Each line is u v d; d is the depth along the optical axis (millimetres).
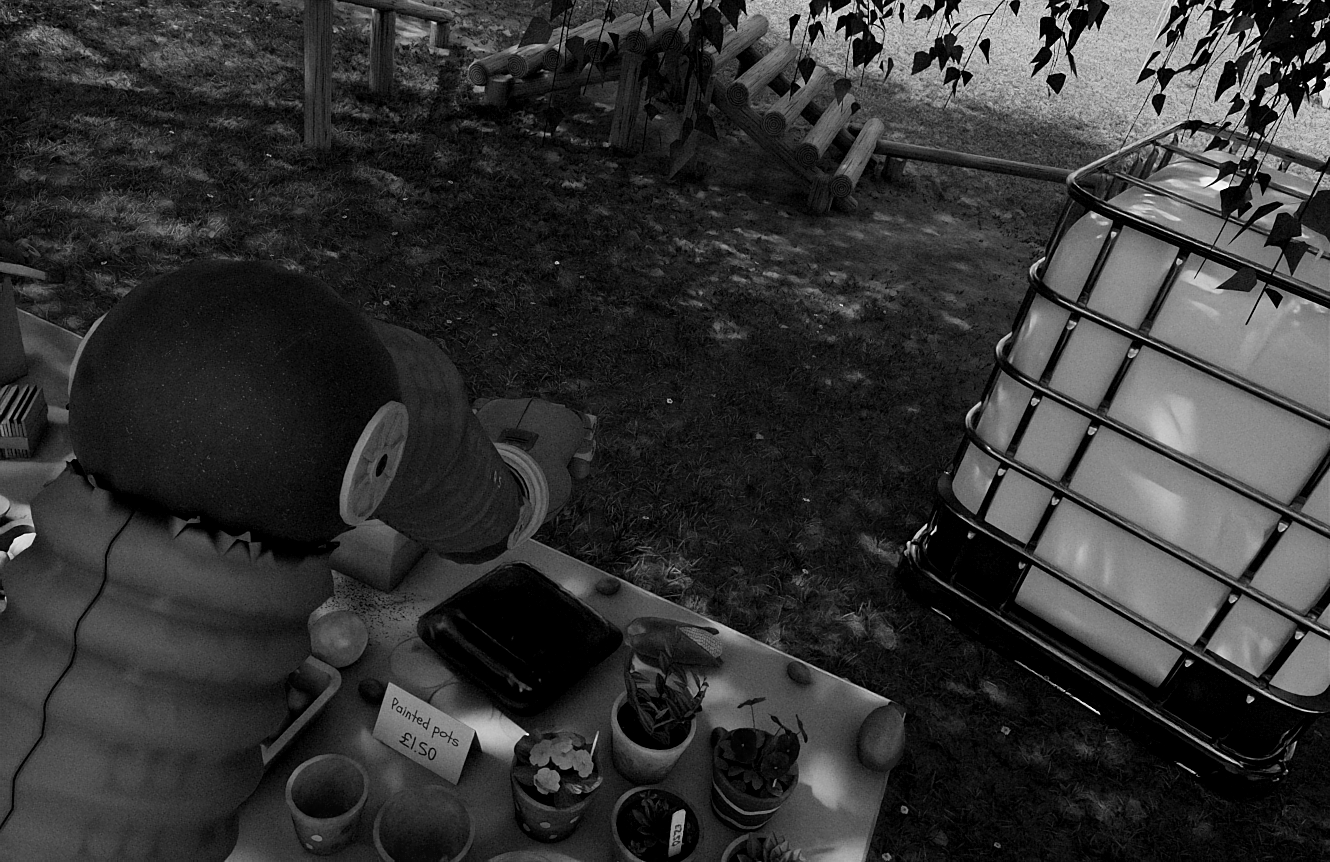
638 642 1464
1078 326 2299
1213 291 2120
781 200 5212
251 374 317
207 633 322
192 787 328
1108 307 2244
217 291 328
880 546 2990
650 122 5835
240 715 337
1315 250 2257
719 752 1287
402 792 1138
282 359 322
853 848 1298
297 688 1317
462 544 669
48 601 312
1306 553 2161
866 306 4354
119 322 326
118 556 310
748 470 3174
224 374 314
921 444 3510
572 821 1190
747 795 1227
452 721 1248
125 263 3445
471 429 547
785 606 2693
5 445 1557
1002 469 2518
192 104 4703
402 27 6412
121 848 318
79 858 310
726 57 5157
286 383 322
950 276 4822
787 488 3137
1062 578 2493
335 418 332
